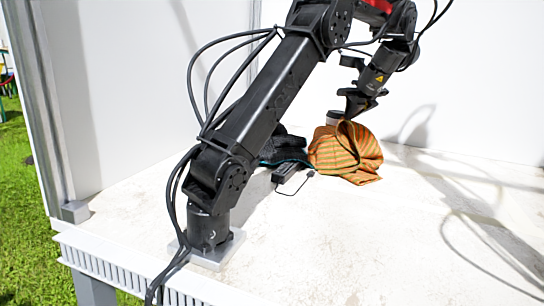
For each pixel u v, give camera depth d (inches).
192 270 16.09
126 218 20.03
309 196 24.44
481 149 35.59
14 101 176.60
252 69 42.07
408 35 23.83
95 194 22.59
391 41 26.04
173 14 26.66
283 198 23.88
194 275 15.94
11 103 172.50
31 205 78.57
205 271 16.08
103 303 22.51
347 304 14.65
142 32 23.84
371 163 29.26
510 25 31.22
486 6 31.46
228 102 39.18
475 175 30.66
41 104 16.74
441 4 32.80
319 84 40.40
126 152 24.74
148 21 24.19
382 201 24.41
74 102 19.75
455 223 22.02
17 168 96.14
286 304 14.42
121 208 21.09
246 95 17.20
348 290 15.47
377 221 21.64
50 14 17.40
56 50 18.08
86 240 17.92
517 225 22.30
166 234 18.76
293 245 18.57
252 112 16.24
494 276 17.13
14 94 189.59
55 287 55.26
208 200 16.45
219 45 34.55
